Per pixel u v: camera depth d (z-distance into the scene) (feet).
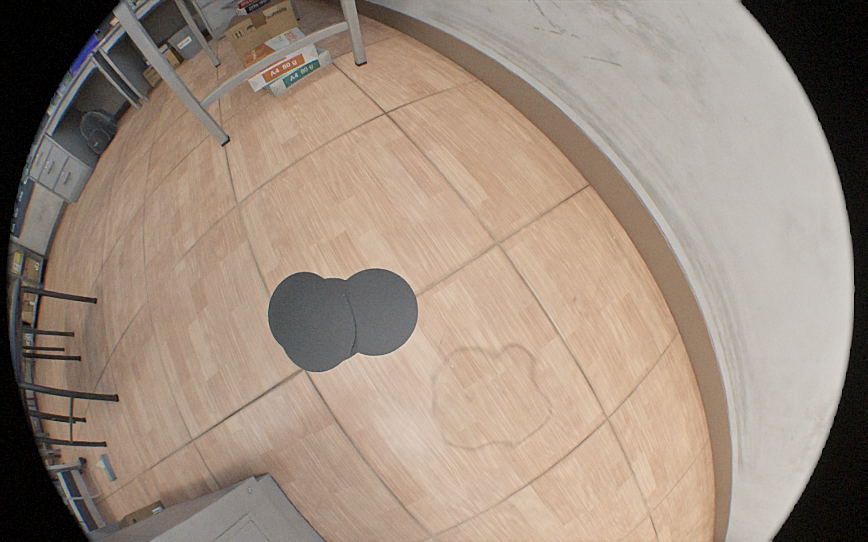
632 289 1.421
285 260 1.450
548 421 1.272
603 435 1.239
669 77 0.570
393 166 1.573
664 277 1.325
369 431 1.266
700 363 1.197
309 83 1.804
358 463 1.225
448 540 1.112
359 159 1.588
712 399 1.105
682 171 0.851
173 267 1.448
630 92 0.840
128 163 1.806
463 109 1.689
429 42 1.832
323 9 2.348
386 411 1.290
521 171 1.574
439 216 1.501
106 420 1.084
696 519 0.923
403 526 1.136
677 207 1.005
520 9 0.927
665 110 0.725
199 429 1.211
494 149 1.608
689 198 0.894
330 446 1.241
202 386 1.280
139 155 1.807
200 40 1.460
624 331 1.368
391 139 1.622
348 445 1.246
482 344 1.361
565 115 1.351
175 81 0.804
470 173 1.564
